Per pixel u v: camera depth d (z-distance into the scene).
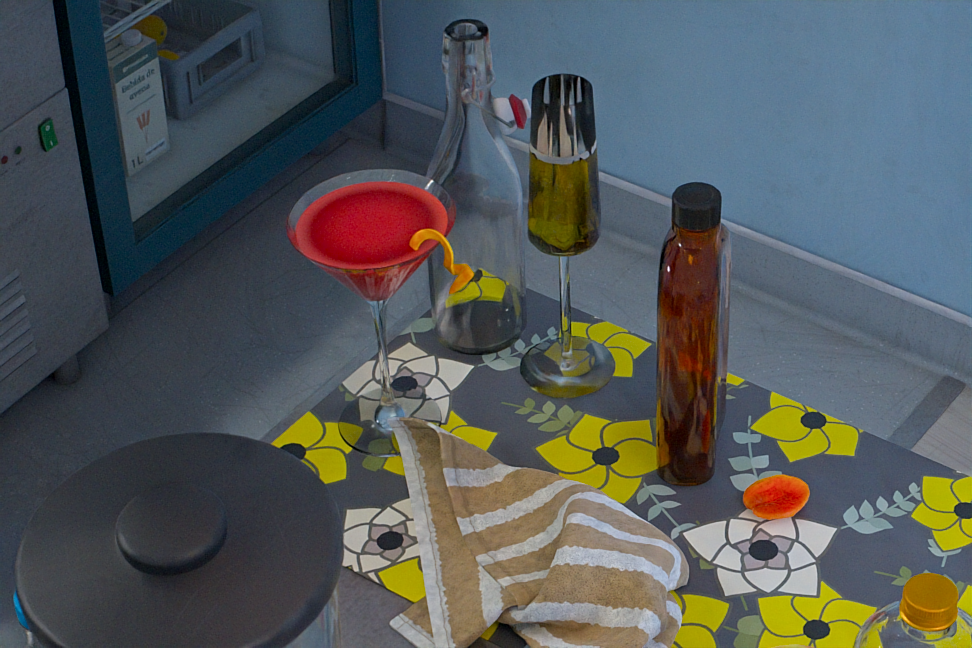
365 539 1.399
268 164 3.015
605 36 2.922
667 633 1.347
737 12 2.778
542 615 1.319
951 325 2.919
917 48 2.667
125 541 0.855
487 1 2.994
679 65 2.887
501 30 3.016
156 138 2.778
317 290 3.018
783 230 2.978
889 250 2.901
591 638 1.324
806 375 2.950
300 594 0.860
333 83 3.133
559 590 1.317
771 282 3.044
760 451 1.487
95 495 0.892
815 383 2.939
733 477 1.467
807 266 2.990
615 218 3.127
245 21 3.087
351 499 1.425
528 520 1.414
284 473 0.911
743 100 2.868
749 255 3.034
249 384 2.861
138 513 0.867
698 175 2.996
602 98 2.998
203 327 2.943
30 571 0.857
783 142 2.878
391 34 3.137
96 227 2.740
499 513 1.419
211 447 0.919
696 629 1.362
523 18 2.979
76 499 0.889
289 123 3.049
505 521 1.414
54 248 2.634
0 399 2.653
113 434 2.770
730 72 2.848
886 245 2.898
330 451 1.458
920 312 2.934
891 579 1.407
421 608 1.355
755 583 1.395
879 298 2.957
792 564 1.410
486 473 1.443
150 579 0.855
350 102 3.133
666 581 1.333
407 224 1.365
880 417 2.898
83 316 2.744
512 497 1.430
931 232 2.843
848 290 2.978
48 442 2.750
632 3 2.859
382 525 1.409
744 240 3.021
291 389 2.859
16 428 2.766
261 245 3.089
